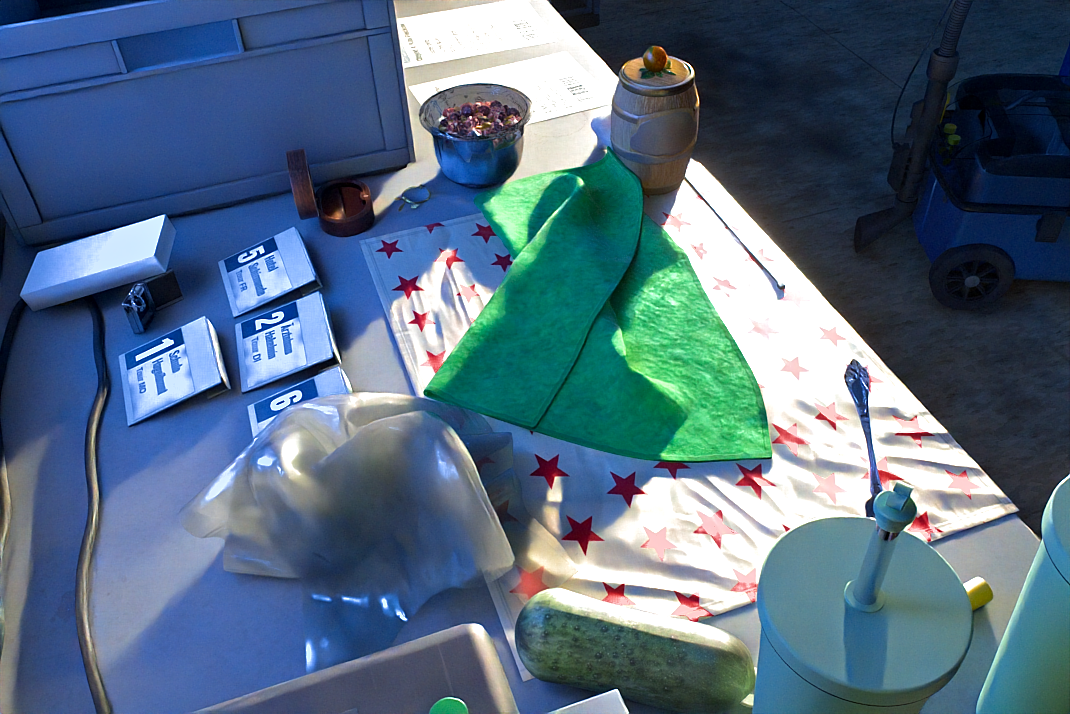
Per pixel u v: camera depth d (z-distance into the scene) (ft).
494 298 2.800
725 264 2.943
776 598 1.391
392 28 3.052
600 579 2.133
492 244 3.064
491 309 2.770
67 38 2.753
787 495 2.284
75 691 1.986
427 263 3.003
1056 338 6.713
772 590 1.401
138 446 2.484
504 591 2.120
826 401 2.504
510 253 2.989
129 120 2.973
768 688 1.490
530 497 2.309
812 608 1.377
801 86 9.502
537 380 2.580
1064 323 6.823
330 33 3.010
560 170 3.349
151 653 2.044
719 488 2.307
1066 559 1.426
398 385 2.613
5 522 2.288
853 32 10.332
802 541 1.461
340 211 3.157
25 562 2.229
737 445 2.394
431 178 3.366
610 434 2.437
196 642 2.059
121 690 1.984
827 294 7.156
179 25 2.832
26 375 2.699
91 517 2.288
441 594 2.123
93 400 2.615
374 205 3.256
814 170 8.389
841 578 1.411
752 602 2.076
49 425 2.552
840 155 8.551
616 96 3.073
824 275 7.321
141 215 3.170
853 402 2.498
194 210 3.254
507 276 2.855
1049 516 1.481
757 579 2.117
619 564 2.160
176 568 2.201
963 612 1.363
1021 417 6.185
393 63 3.127
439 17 4.343
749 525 2.225
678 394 2.507
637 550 2.186
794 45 10.160
